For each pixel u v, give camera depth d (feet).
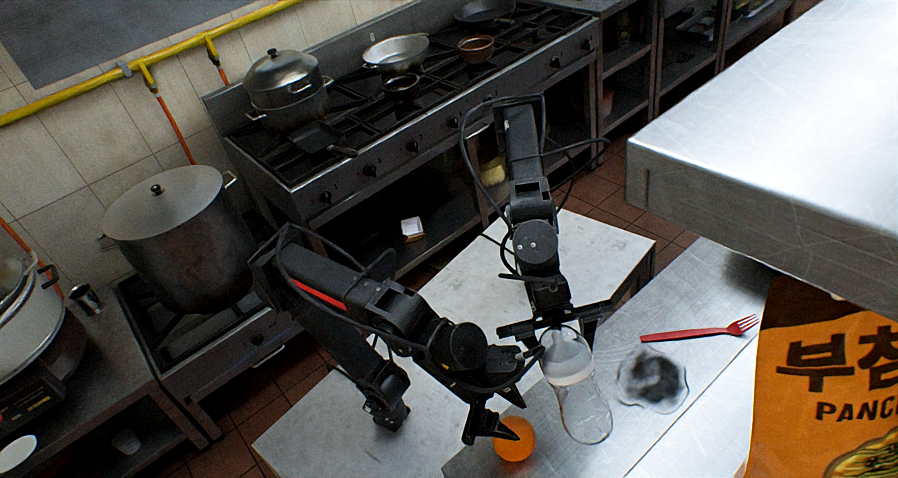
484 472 2.925
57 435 5.377
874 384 0.932
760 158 0.684
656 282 3.670
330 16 7.751
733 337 3.246
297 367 7.371
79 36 6.072
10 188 6.263
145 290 7.381
